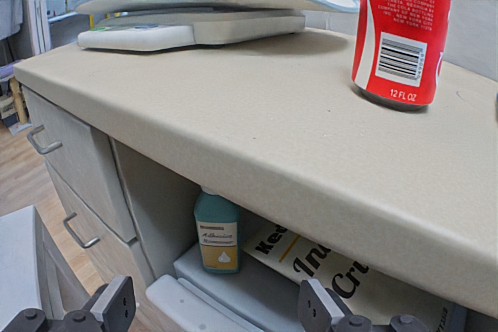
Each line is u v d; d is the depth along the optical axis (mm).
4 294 103
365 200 93
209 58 252
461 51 367
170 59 254
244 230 455
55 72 256
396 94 152
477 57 351
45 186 1329
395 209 88
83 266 939
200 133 129
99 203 324
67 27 2742
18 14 1571
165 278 376
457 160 115
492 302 70
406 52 136
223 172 129
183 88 180
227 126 134
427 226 81
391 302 290
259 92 174
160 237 369
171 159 150
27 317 63
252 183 121
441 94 206
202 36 277
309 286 117
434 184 99
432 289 87
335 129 134
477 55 349
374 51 150
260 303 345
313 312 105
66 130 292
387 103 164
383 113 156
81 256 978
